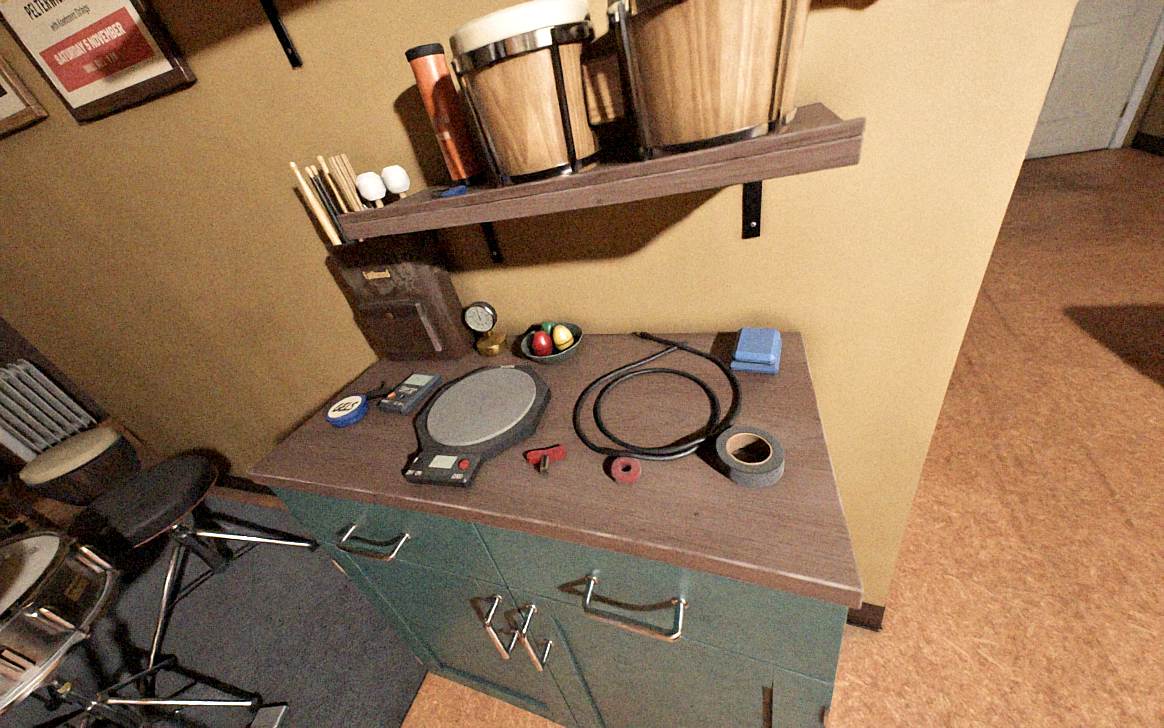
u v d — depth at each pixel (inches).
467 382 28.41
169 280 47.67
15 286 60.70
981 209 20.53
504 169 19.82
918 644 39.30
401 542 25.21
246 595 59.73
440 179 29.16
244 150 33.60
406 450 25.36
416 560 27.40
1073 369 61.06
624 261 27.96
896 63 18.67
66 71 34.19
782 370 23.82
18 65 36.43
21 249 54.16
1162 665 35.25
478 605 29.12
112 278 51.27
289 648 51.93
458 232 31.17
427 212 19.87
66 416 108.26
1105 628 37.83
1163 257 77.22
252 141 32.83
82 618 37.00
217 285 45.31
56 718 51.97
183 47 30.19
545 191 17.26
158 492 51.38
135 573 68.29
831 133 13.18
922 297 23.42
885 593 37.73
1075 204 99.56
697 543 16.50
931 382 25.91
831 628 16.32
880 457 30.07
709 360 26.06
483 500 20.70
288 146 31.96
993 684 36.32
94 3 29.84
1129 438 51.24
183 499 51.19
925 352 25.02
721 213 24.25
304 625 53.87
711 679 23.05
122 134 37.03
